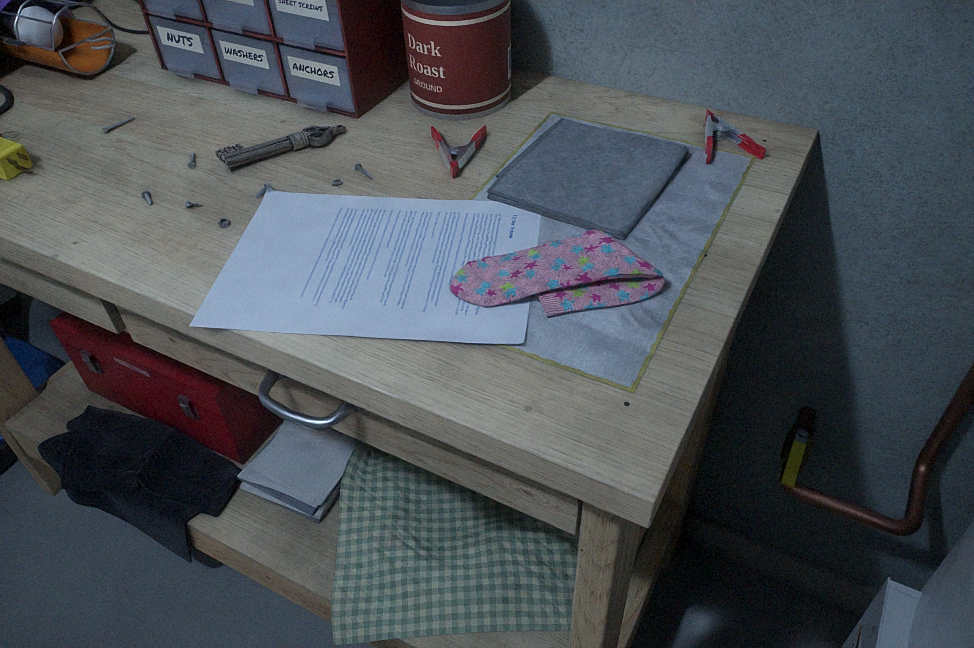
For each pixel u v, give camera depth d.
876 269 0.956
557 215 0.772
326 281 0.718
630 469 0.554
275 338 0.666
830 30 0.810
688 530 1.469
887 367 1.039
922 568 1.249
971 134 0.808
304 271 0.729
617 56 0.944
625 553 0.743
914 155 0.849
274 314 0.687
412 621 1.155
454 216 0.782
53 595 1.476
